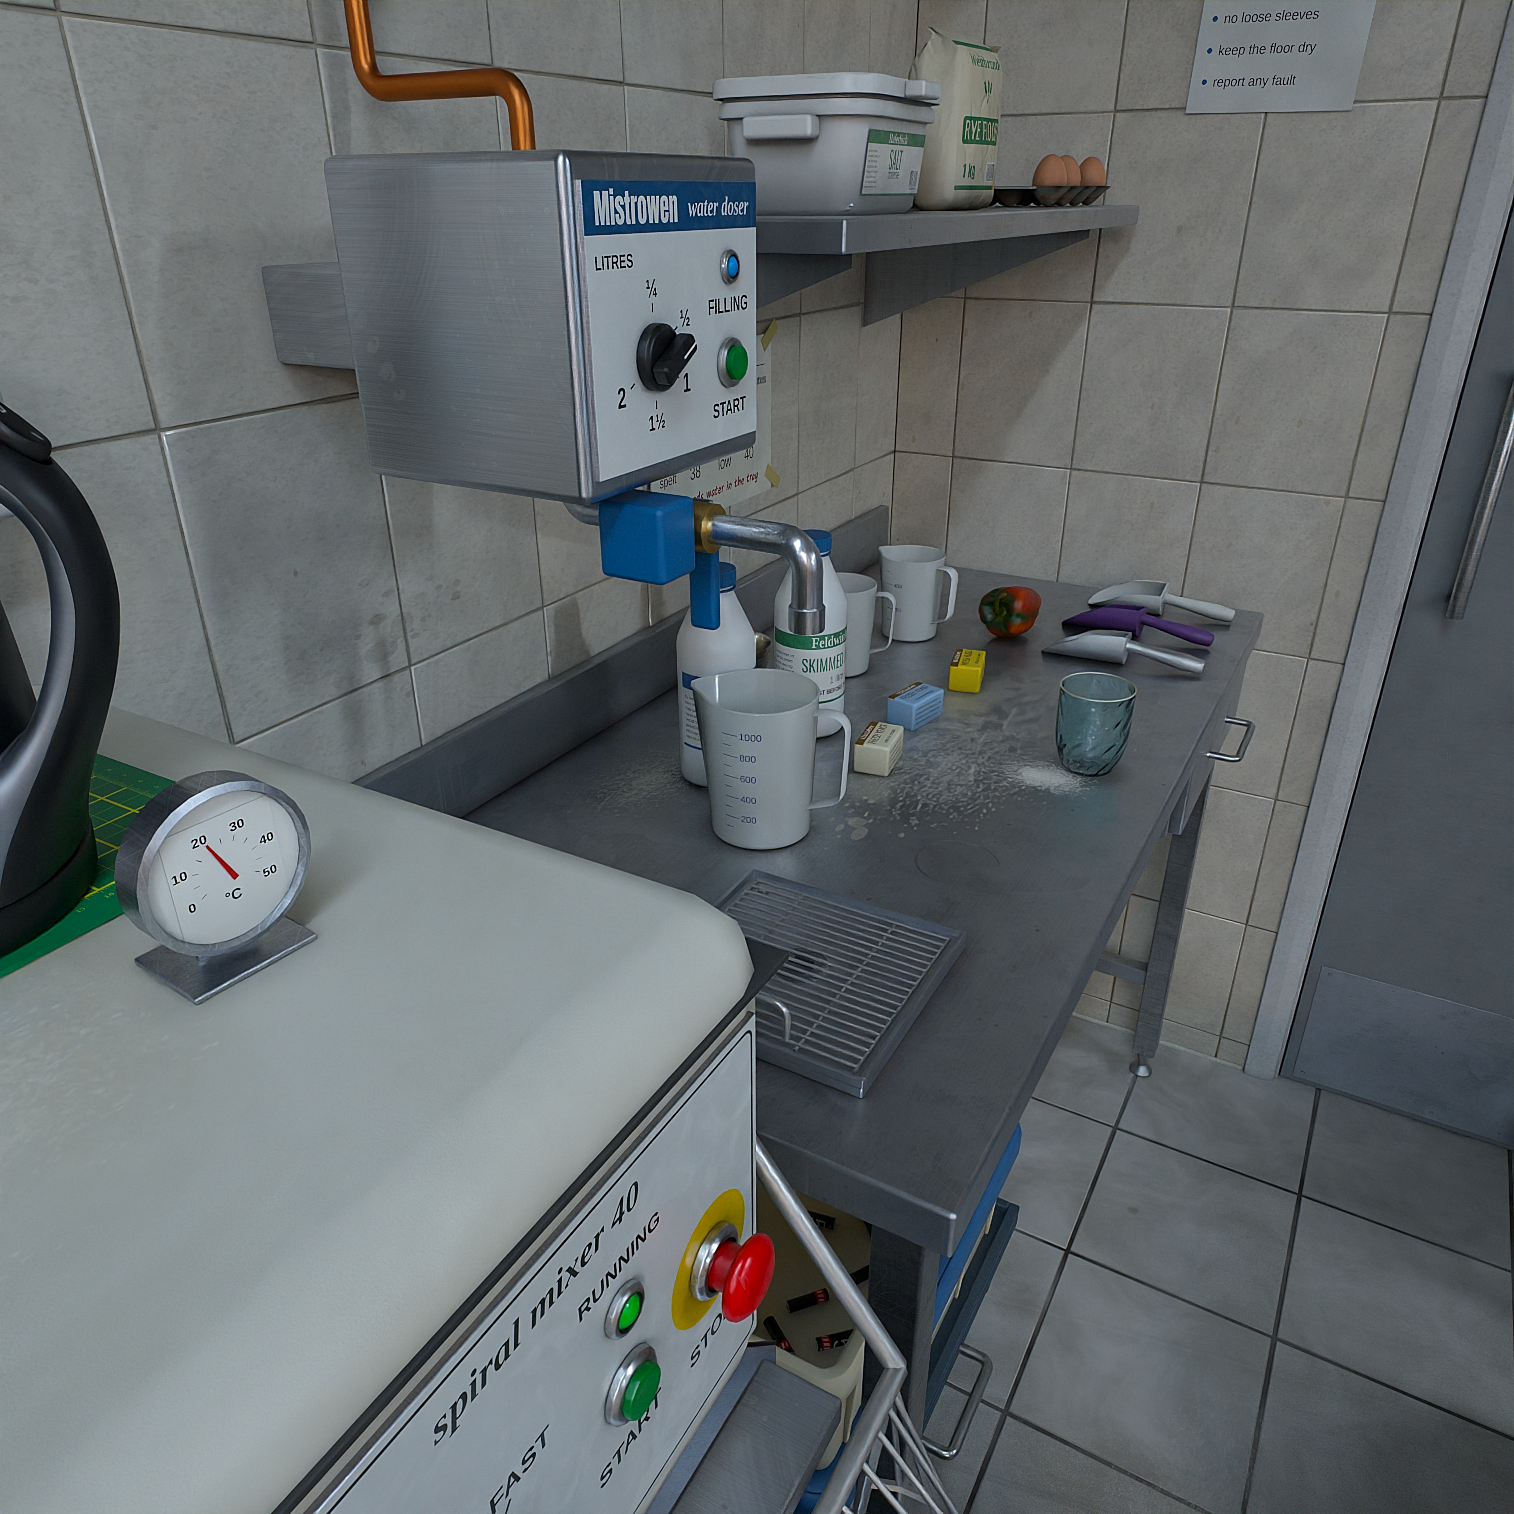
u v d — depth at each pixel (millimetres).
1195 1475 1455
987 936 980
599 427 699
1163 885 1930
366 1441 317
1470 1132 1957
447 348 718
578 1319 404
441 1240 340
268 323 878
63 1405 280
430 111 967
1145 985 2025
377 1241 329
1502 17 1382
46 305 737
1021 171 1715
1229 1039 2120
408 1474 333
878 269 1719
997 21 1653
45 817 434
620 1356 441
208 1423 283
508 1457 382
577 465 704
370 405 771
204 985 423
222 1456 282
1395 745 1771
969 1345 1620
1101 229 1692
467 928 461
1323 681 1785
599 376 688
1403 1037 1949
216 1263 317
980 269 1645
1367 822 1838
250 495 898
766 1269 487
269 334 881
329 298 832
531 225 652
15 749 425
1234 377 1680
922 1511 1417
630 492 786
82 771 444
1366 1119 2011
